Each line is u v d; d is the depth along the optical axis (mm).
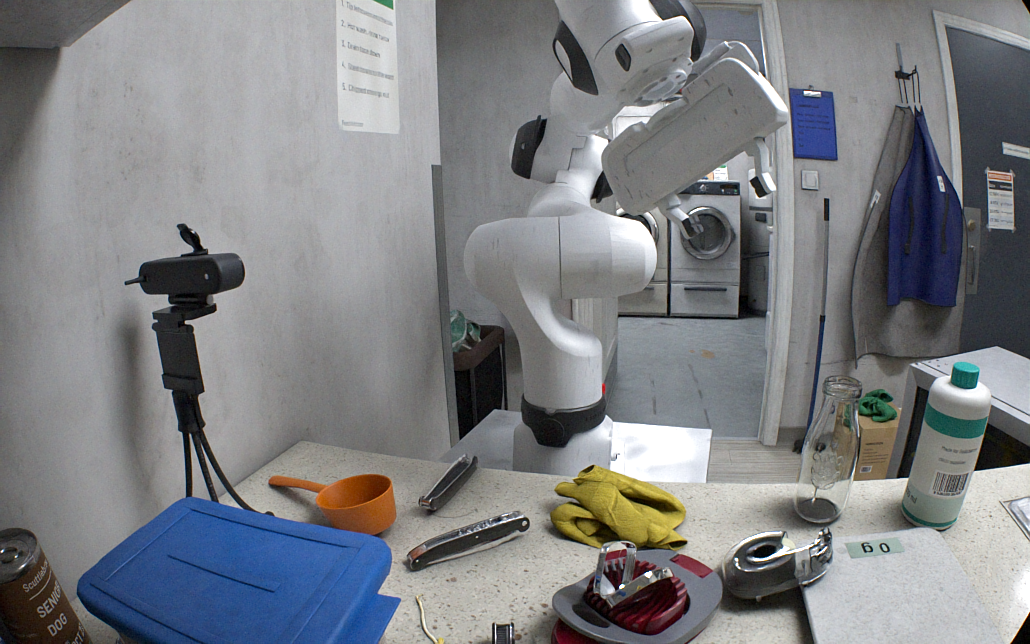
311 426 744
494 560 453
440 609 387
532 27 2339
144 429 452
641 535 450
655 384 3411
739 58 401
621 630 316
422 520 521
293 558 277
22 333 312
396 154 971
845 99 1975
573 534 474
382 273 943
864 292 2140
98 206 391
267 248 648
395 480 603
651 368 3725
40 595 228
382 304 946
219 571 253
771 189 420
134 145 425
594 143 923
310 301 743
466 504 550
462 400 2270
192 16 464
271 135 635
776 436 2403
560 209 784
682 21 393
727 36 3700
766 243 4871
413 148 1036
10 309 299
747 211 5361
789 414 2378
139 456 442
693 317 5118
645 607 357
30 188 310
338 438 811
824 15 1899
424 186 1093
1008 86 1590
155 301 472
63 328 358
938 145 1850
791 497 496
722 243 4802
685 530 472
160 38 427
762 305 5021
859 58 1896
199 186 523
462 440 948
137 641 195
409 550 469
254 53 578
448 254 2719
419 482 599
